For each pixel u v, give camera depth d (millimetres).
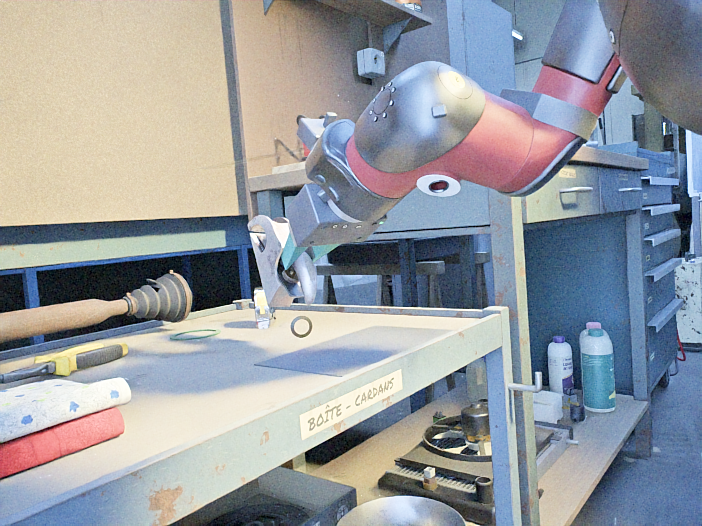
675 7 199
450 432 1396
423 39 1844
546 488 1194
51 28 956
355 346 731
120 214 1048
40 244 991
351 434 2045
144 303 915
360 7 1495
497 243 910
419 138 487
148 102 1098
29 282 2458
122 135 1054
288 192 1294
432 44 1890
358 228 658
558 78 533
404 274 1918
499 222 904
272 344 795
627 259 1656
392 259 2108
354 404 547
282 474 1146
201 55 1199
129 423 499
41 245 993
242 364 688
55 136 958
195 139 1183
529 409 928
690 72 204
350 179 564
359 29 1642
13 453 403
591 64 510
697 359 2643
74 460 423
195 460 403
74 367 711
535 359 2003
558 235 1909
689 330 2757
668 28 203
